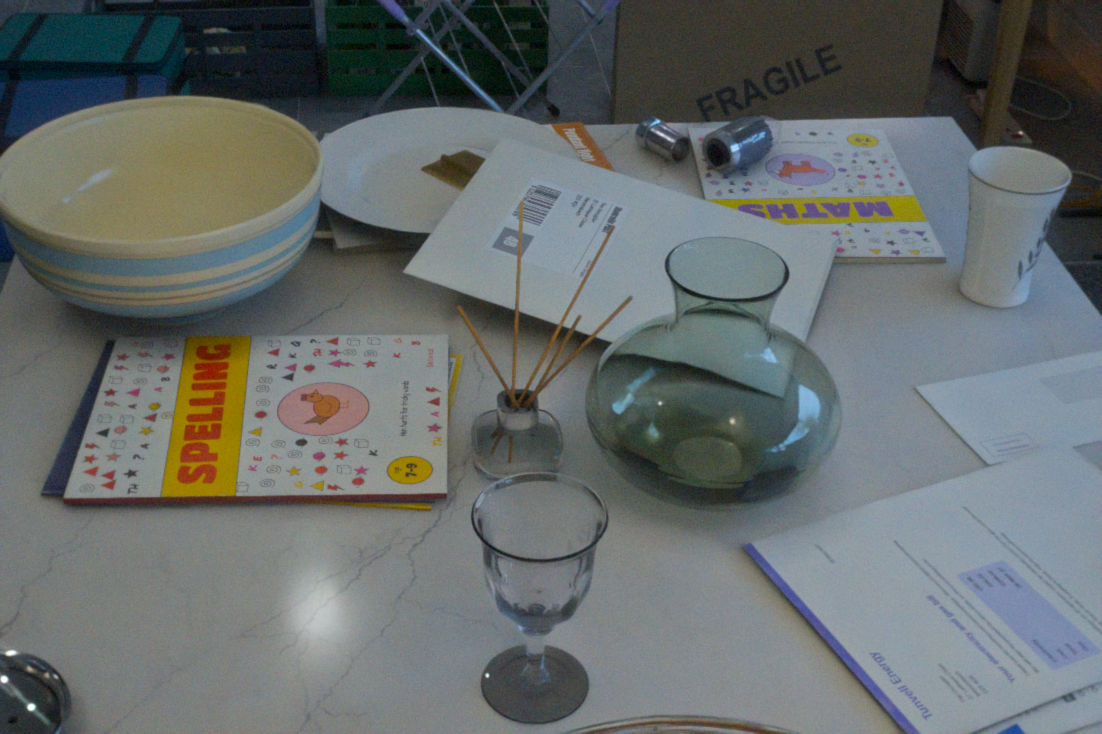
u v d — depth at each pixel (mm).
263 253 1245
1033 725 960
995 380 1283
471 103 3916
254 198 1419
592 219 1400
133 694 969
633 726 845
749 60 3379
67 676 981
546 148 1540
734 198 1531
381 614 1034
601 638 1020
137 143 1417
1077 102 4008
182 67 3600
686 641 1020
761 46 3360
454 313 1353
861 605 1043
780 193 1542
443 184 1500
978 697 974
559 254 1354
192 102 1411
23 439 1187
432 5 3020
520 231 1156
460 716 960
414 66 3725
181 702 964
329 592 1051
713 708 971
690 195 1549
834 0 3293
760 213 1506
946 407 1248
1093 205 3522
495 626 1027
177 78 3475
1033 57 4256
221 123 1416
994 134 3560
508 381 1267
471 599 1049
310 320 1338
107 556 1077
